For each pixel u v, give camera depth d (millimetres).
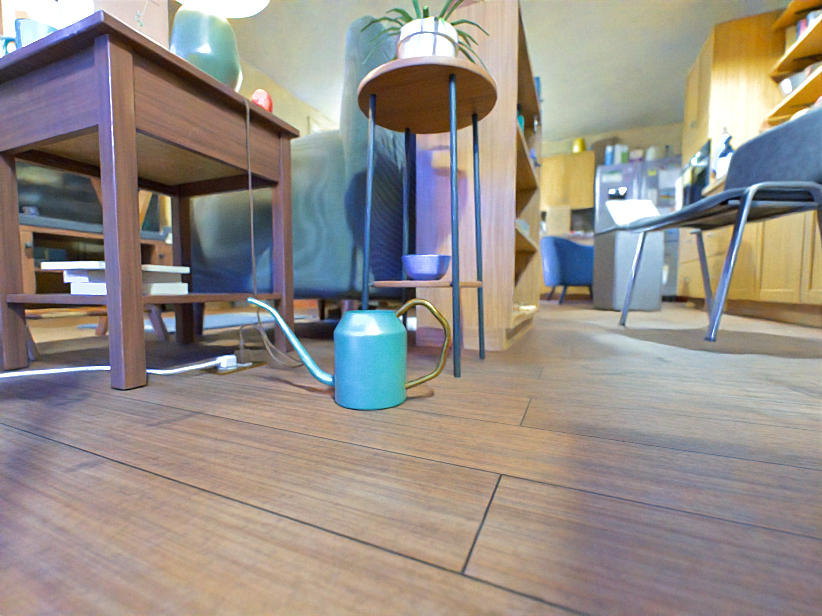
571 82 4032
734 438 408
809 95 2294
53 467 342
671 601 195
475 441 400
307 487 307
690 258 3132
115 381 601
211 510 276
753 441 400
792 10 2383
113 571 216
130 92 593
